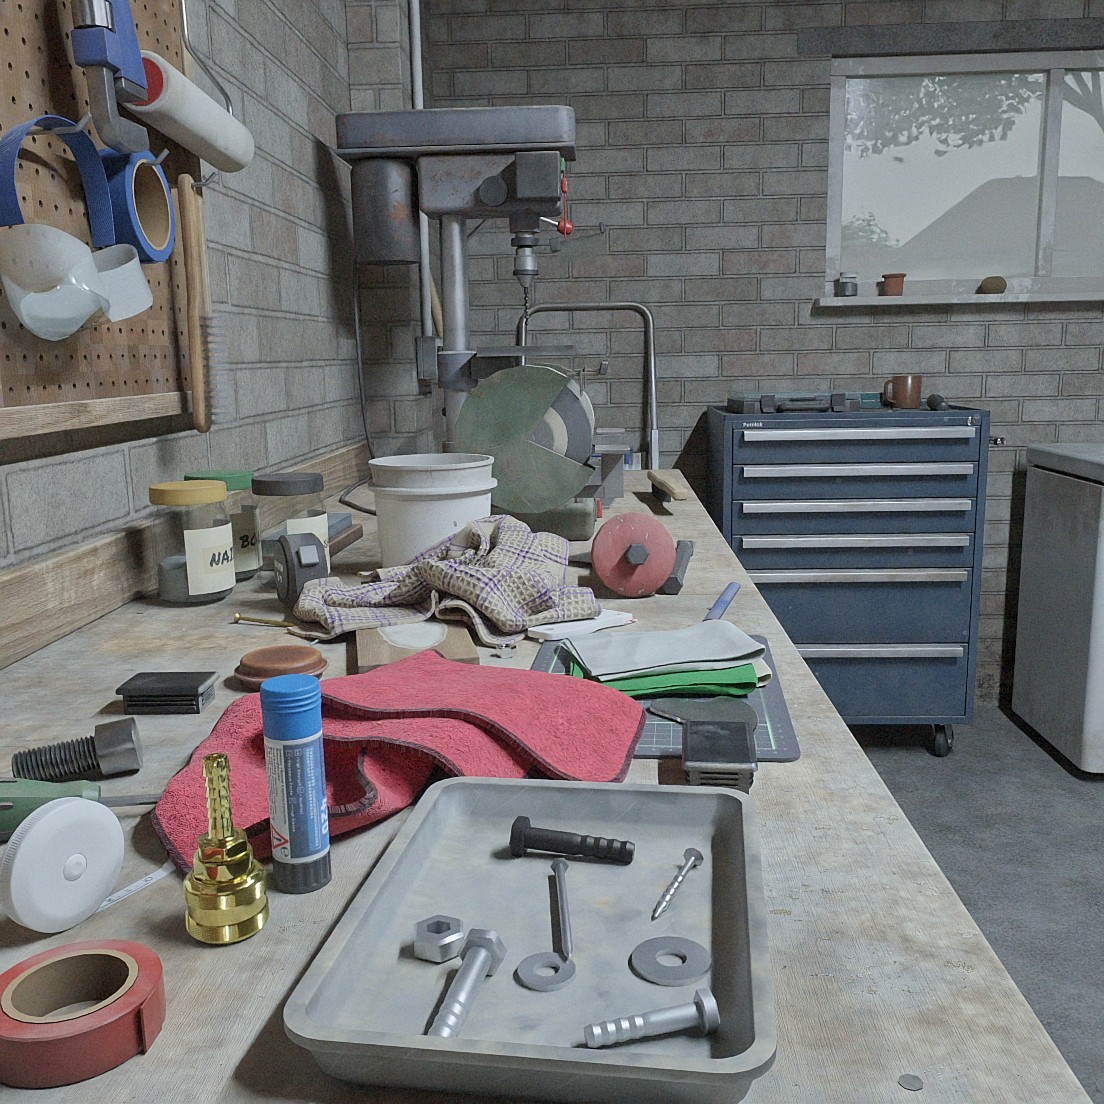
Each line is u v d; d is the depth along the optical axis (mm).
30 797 520
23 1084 343
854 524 2767
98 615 969
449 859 486
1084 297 3030
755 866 431
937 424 2709
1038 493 2990
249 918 428
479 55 3055
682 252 3131
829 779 578
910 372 3164
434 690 609
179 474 1211
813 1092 335
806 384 3185
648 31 3022
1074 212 49014
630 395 3216
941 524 2756
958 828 2511
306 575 966
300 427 1696
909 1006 378
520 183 1712
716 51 3023
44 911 425
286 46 1641
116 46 872
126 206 938
